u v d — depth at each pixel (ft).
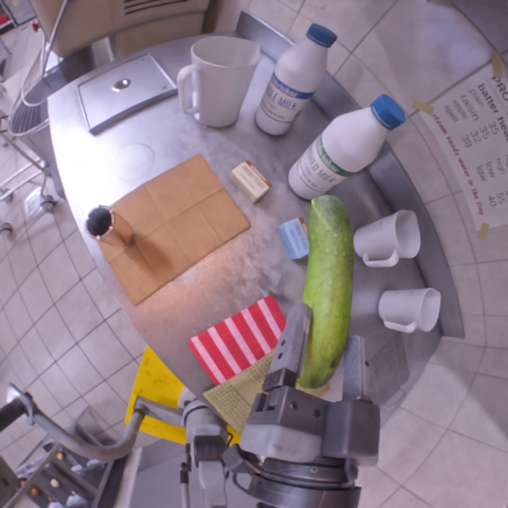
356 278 1.323
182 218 1.007
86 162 0.861
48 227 2.772
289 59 0.724
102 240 0.647
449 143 0.870
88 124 0.834
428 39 0.507
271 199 1.200
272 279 1.131
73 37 0.559
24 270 2.400
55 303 2.659
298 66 0.732
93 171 0.875
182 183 1.030
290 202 1.238
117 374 2.903
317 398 0.270
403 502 0.460
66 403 2.221
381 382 1.281
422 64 0.672
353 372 0.403
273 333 1.080
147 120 1.014
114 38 0.948
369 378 0.378
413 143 1.111
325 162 0.887
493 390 0.748
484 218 0.889
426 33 0.484
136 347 3.155
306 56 0.683
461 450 0.549
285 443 0.194
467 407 0.858
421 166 1.164
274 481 0.166
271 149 1.255
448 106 0.722
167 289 0.947
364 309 1.314
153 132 1.020
